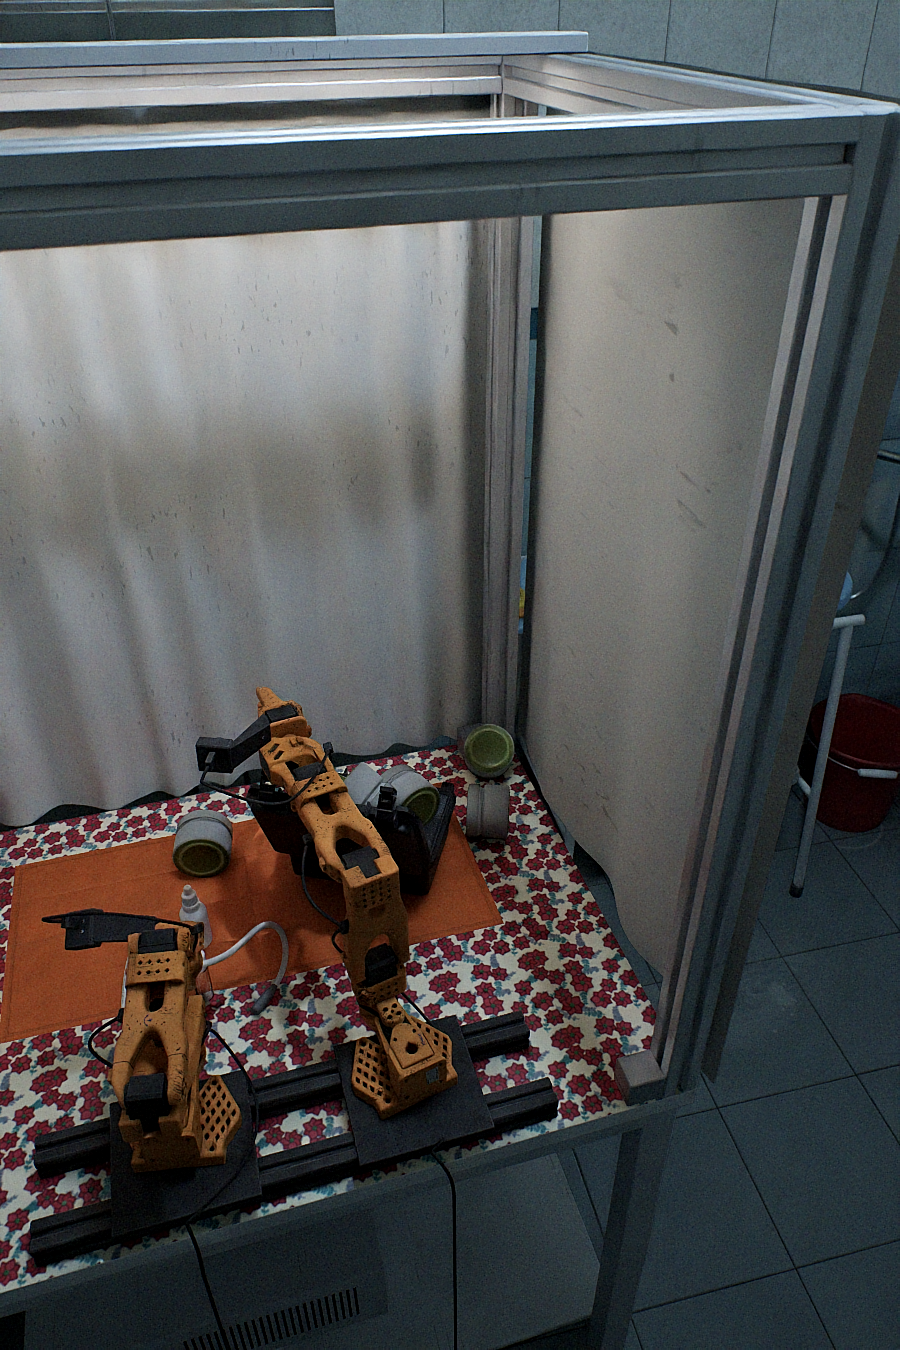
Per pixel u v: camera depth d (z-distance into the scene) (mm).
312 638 1374
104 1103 1043
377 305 1144
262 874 1305
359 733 1478
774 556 671
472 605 1401
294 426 1197
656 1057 1042
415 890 1263
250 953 1200
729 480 818
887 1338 1614
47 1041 1104
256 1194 928
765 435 655
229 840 1292
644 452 968
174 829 1376
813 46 1820
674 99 693
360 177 475
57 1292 938
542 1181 1599
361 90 962
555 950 1202
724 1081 1989
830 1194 1805
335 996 1150
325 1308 1379
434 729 1522
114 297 1054
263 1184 942
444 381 1213
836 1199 1797
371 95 967
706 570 877
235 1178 940
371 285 1130
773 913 2342
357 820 987
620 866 1219
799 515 656
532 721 1453
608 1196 1804
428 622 1404
